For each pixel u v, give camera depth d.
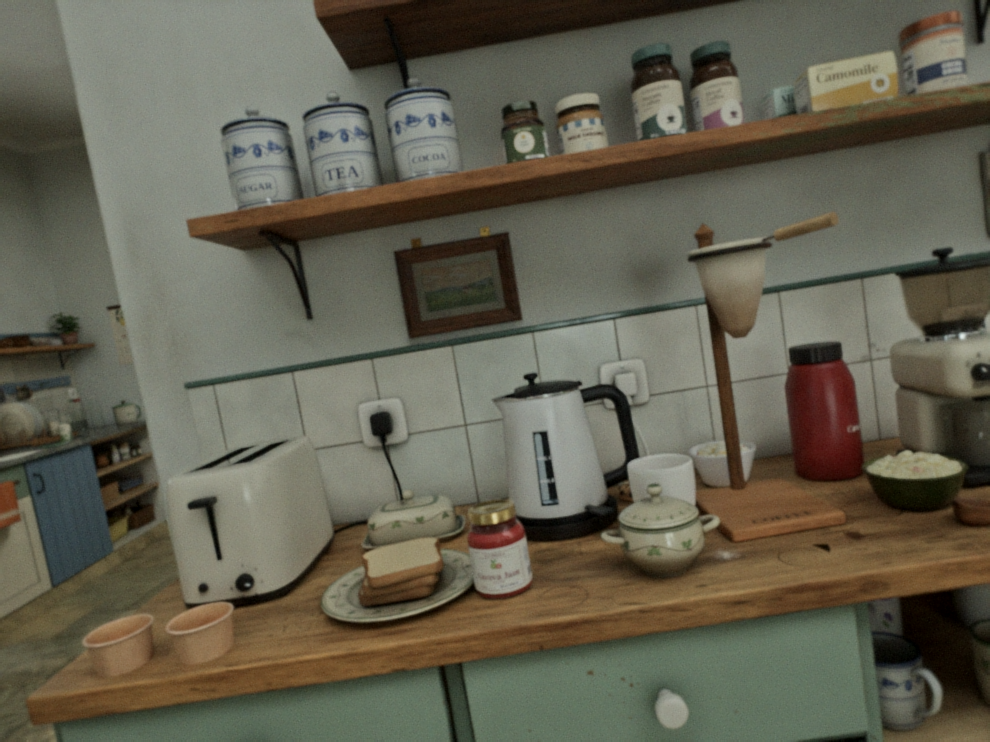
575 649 0.711
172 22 1.129
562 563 0.844
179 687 0.709
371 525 1.009
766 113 1.072
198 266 1.167
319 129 0.986
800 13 1.112
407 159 0.991
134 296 1.173
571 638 0.697
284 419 1.180
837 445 0.975
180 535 0.867
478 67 1.128
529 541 0.946
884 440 1.162
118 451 4.775
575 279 1.159
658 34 1.118
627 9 1.069
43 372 4.696
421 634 0.711
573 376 1.165
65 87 4.036
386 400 1.165
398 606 0.778
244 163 0.990
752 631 0.706
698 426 1.170
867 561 0.710
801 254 1.149
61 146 4.862
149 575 3.994
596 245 1.153
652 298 1.160
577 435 0.947
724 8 1.113
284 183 1.010
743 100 1.126
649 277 1.157
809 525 0.816
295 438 1.070
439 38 1.061
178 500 0.865
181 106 1.142
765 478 1.057
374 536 1.008
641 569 0.786
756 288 0.837
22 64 3.671
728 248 0.815
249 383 1.175
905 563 0.691
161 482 1.205
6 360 4.371
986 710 0.825
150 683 0.710
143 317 1.177
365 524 1.172
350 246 1.159
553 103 1.132
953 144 1.128
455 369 1.167
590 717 0.718
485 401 1.171
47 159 4.884
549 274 1.159
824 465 0.986
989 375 0.834
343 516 1.195
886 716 0.814
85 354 5.016
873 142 1.113
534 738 0.721
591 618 0.695
